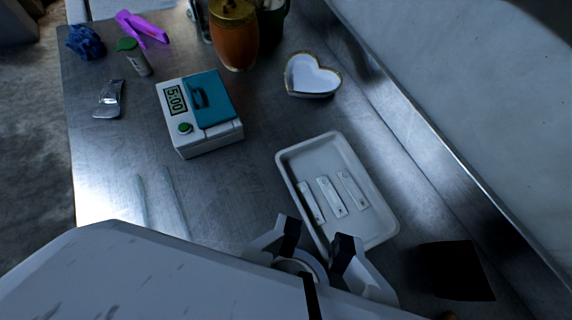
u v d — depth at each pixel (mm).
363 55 467
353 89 515
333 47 551
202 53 532
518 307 348
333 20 515
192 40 548
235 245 358
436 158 395
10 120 1416
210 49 540
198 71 508
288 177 406
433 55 350
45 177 1280
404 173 433
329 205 392
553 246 300
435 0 321
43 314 60
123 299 68
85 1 676
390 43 413
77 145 413
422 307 339
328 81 515
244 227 371
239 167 415
